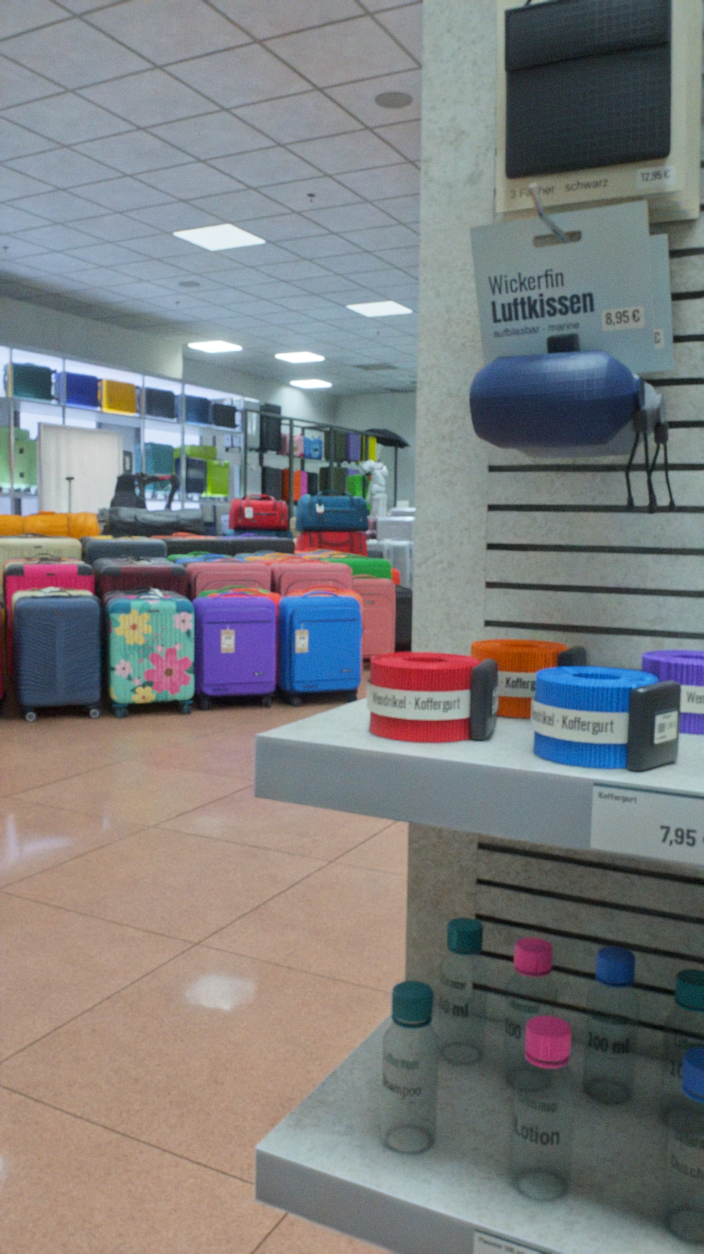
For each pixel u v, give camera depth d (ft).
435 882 2.944
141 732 13.701
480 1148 2.274
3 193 22.590
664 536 2.553
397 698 2.113
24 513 34.758
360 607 16.045
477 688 2.110
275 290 32.283
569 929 2.762
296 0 13.978
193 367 46.743
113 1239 3.938
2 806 10.043
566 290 2.170
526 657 2.379
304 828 9.506
